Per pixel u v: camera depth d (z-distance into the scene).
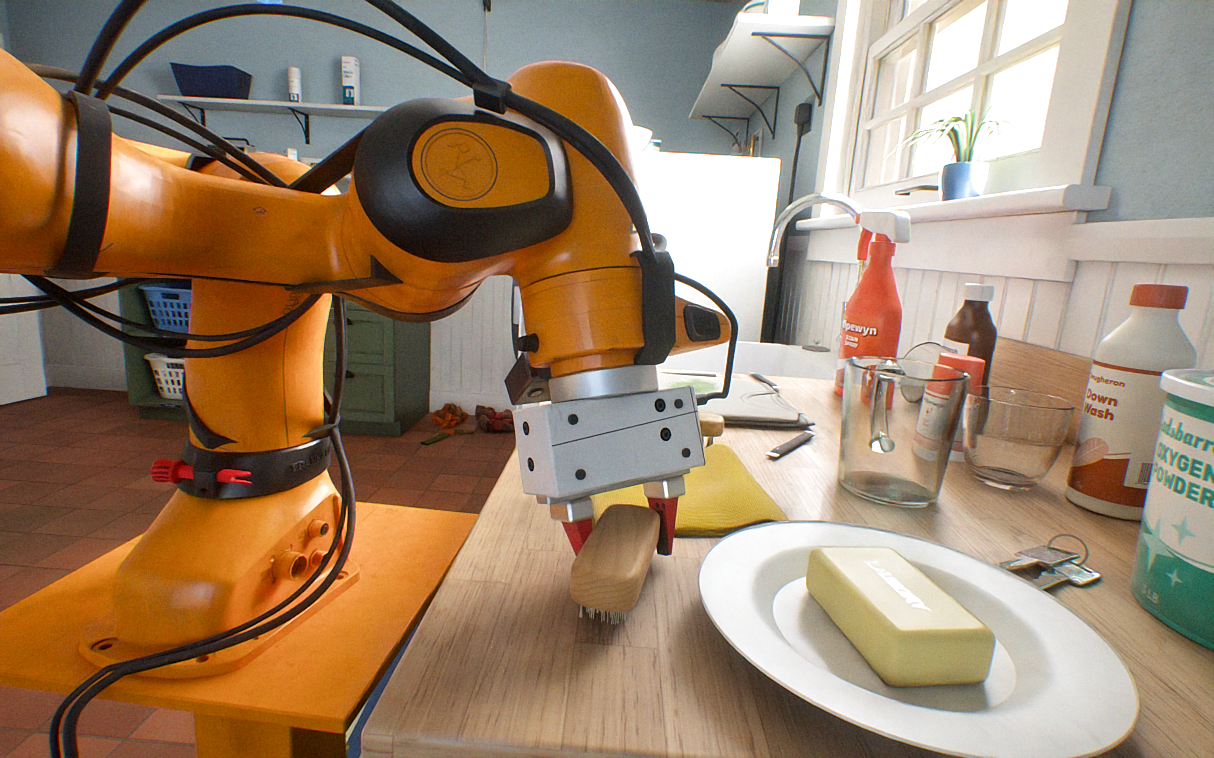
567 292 0.348
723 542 0.385
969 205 0.911
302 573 0.535
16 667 0.461
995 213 0.860
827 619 0.336
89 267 0.303
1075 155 0.747
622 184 0.319
